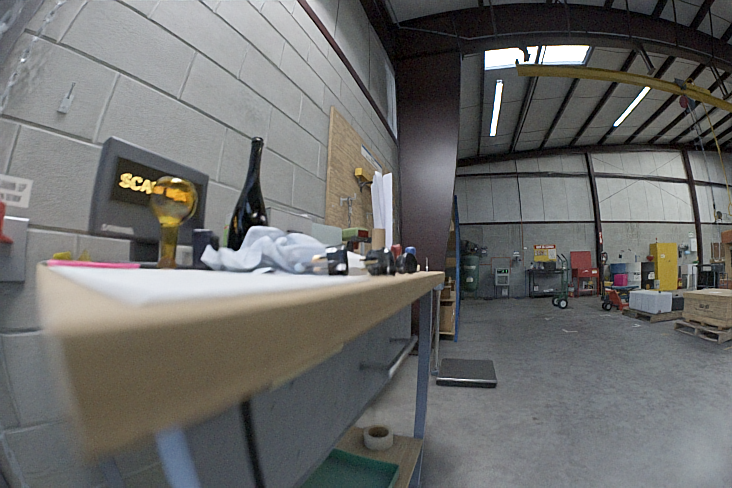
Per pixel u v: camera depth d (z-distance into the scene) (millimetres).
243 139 827
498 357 2467
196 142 644
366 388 316
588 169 6942
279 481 144
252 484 112
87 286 72
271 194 985
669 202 5610
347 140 1616
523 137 7113
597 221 6707
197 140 647
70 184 316
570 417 1138
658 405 841
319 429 204
